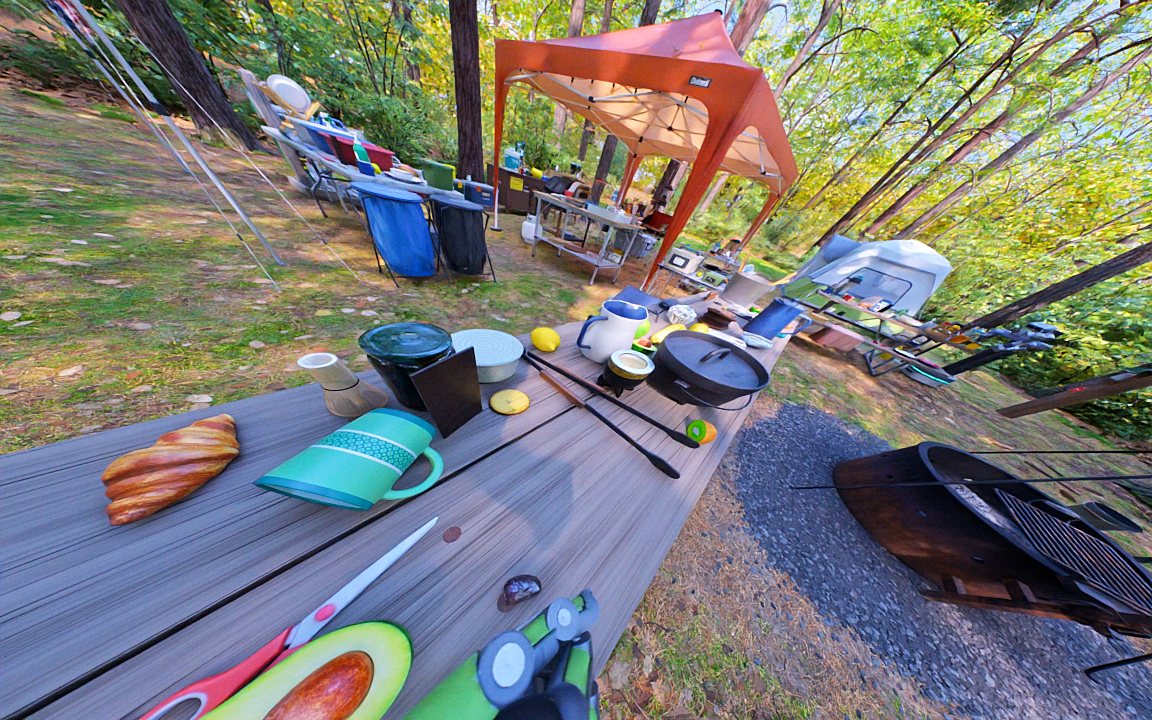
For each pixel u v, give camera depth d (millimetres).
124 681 152
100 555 185
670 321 852
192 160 2812
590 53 2063
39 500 198
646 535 298
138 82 1024
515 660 94
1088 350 4870
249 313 1290
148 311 1143
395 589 211
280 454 264
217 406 285
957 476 1414
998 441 2590
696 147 3601
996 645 969
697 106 3264
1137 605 750
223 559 199
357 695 146
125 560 186
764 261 14146
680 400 471
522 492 299
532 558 252
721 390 403
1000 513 1295
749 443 1521
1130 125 21609
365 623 171
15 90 3038
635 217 2549
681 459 403
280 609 187
